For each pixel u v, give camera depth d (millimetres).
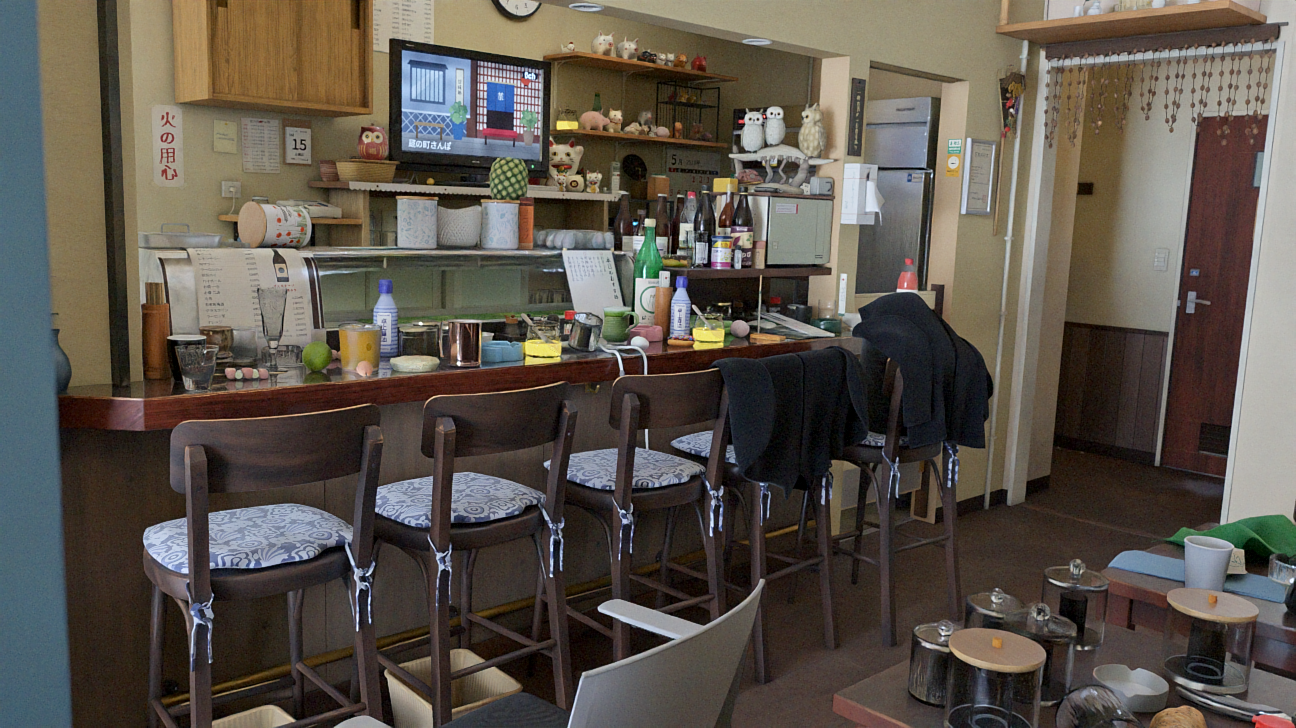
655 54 5204
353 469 2179
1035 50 4874
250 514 2370
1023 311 5061
